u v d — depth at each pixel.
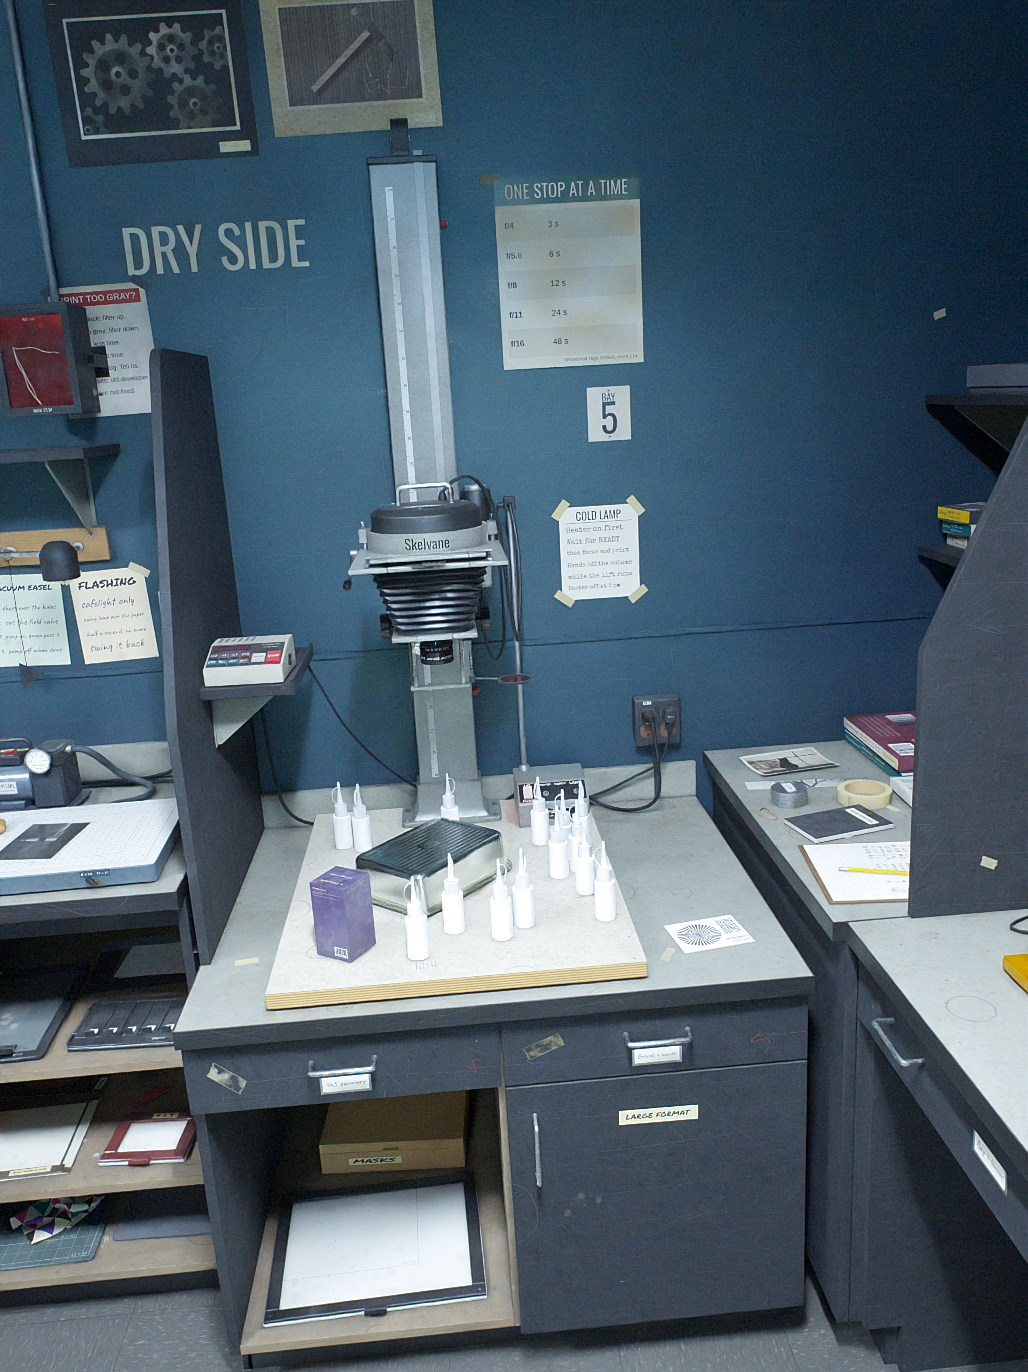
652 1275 1.849
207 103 2.062
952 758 1.590
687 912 1.926
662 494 2.312
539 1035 1.716
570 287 2.188
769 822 2.044
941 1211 1.784
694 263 2.198
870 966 1.566
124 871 1.827
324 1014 1.670
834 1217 1.822
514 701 2.405
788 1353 1.914
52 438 2.197
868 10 2.103
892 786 2.152
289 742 2.393
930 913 1.652
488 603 2.346
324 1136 2.266
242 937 1.930
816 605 2.398
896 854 1.866
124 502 2.239
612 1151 1.780
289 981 1.706
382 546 1.770
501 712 2.410
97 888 1.833
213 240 2.125
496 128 2.110
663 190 2.159
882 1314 1.829
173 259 2.128
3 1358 1.998
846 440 2.311
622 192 2.150
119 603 2.289
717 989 1.693
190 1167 2.031
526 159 2.127
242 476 2.242
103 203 2.095
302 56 2.053
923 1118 1.735
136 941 2.378
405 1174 2.242
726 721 2.452
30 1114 2.207
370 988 1.684
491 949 1.768
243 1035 1.656
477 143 2.114
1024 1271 1.827
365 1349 1.952
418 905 1.732
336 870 1.786
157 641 2.316
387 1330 1.868
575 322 2.206
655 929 1.872
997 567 1.521
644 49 2.093
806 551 2.366
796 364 2.263
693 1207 1.820
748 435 2.293
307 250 2.141
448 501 1.854
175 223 2.113
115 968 2.273
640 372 2.245
